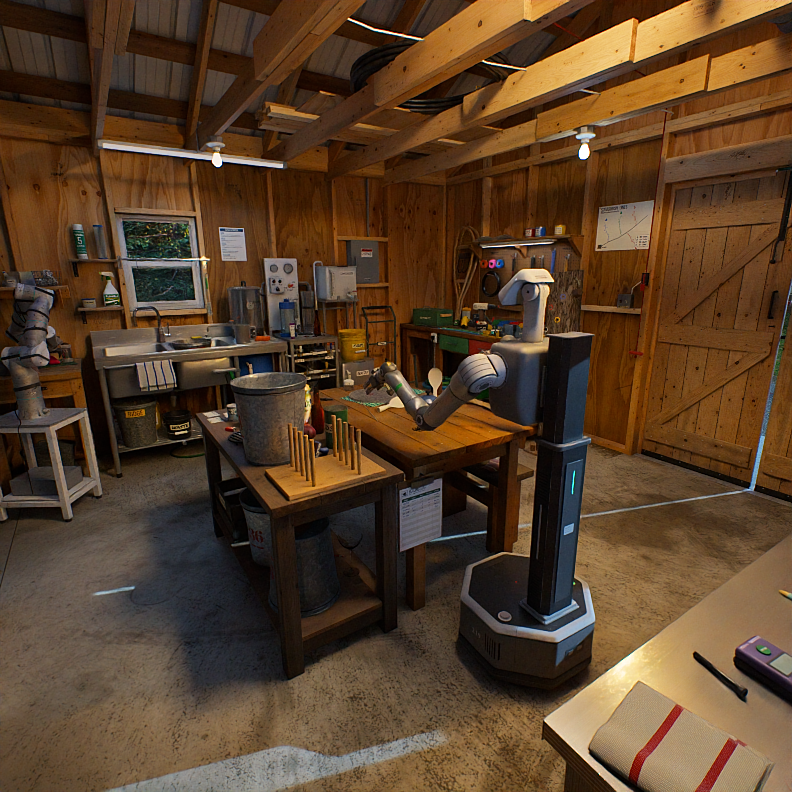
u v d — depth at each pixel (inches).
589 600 69.84
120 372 131.51
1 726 61.95
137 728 61.50
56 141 131.71
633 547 100.63
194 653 73.47
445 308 217.34
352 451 68.91
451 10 134.02
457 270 208.02
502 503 90.55
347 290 176.44
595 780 21.67
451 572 92.68
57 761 57.46
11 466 141.40
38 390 110.63
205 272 159.24
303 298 173.38
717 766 21.41
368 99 101.19
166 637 76.73
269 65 78.11
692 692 25.47
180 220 154.87
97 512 116.85
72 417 113.68
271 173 167.40
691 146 125.88
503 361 61.43
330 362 177.33
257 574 83.00
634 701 24.69
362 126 130.74
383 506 71.25
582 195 154.66
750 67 84.85
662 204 130.84
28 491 112.66
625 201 142.98
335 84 146.90
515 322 178.99
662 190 130.30
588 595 70.91
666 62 128.01
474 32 71.77
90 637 76.87
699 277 129.46
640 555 97.80
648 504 118.95
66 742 59.76
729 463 129.86
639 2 131.54
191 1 114.01
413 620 80.05
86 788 54.43
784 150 107.13
